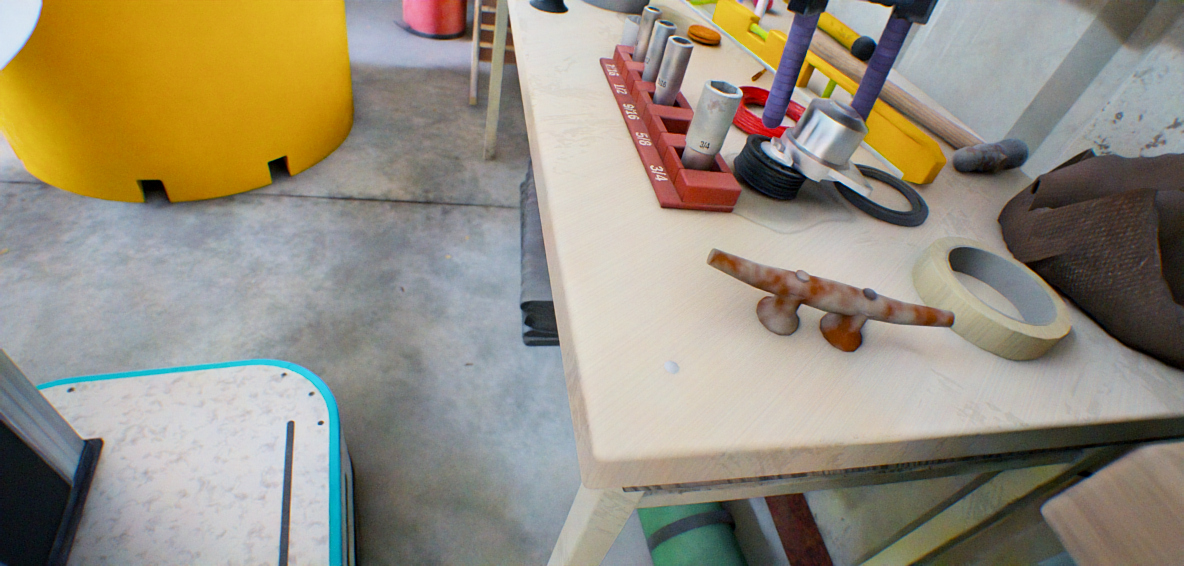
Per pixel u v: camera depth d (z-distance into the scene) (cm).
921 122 62.1
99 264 119.0
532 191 146.9
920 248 42.3
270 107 137.8
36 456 55.7
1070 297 41.7
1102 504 13.8
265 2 122.6
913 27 84.9
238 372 78.8
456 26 245.7
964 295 34.4
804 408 28.0
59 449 59.8
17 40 28.9
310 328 118.4
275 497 67.3
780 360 30.2
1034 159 66.7
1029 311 37.7
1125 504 13.3
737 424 26.5
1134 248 35.4
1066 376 34.3
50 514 57.0
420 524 93.4
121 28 107.6
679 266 34.5
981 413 30.2
